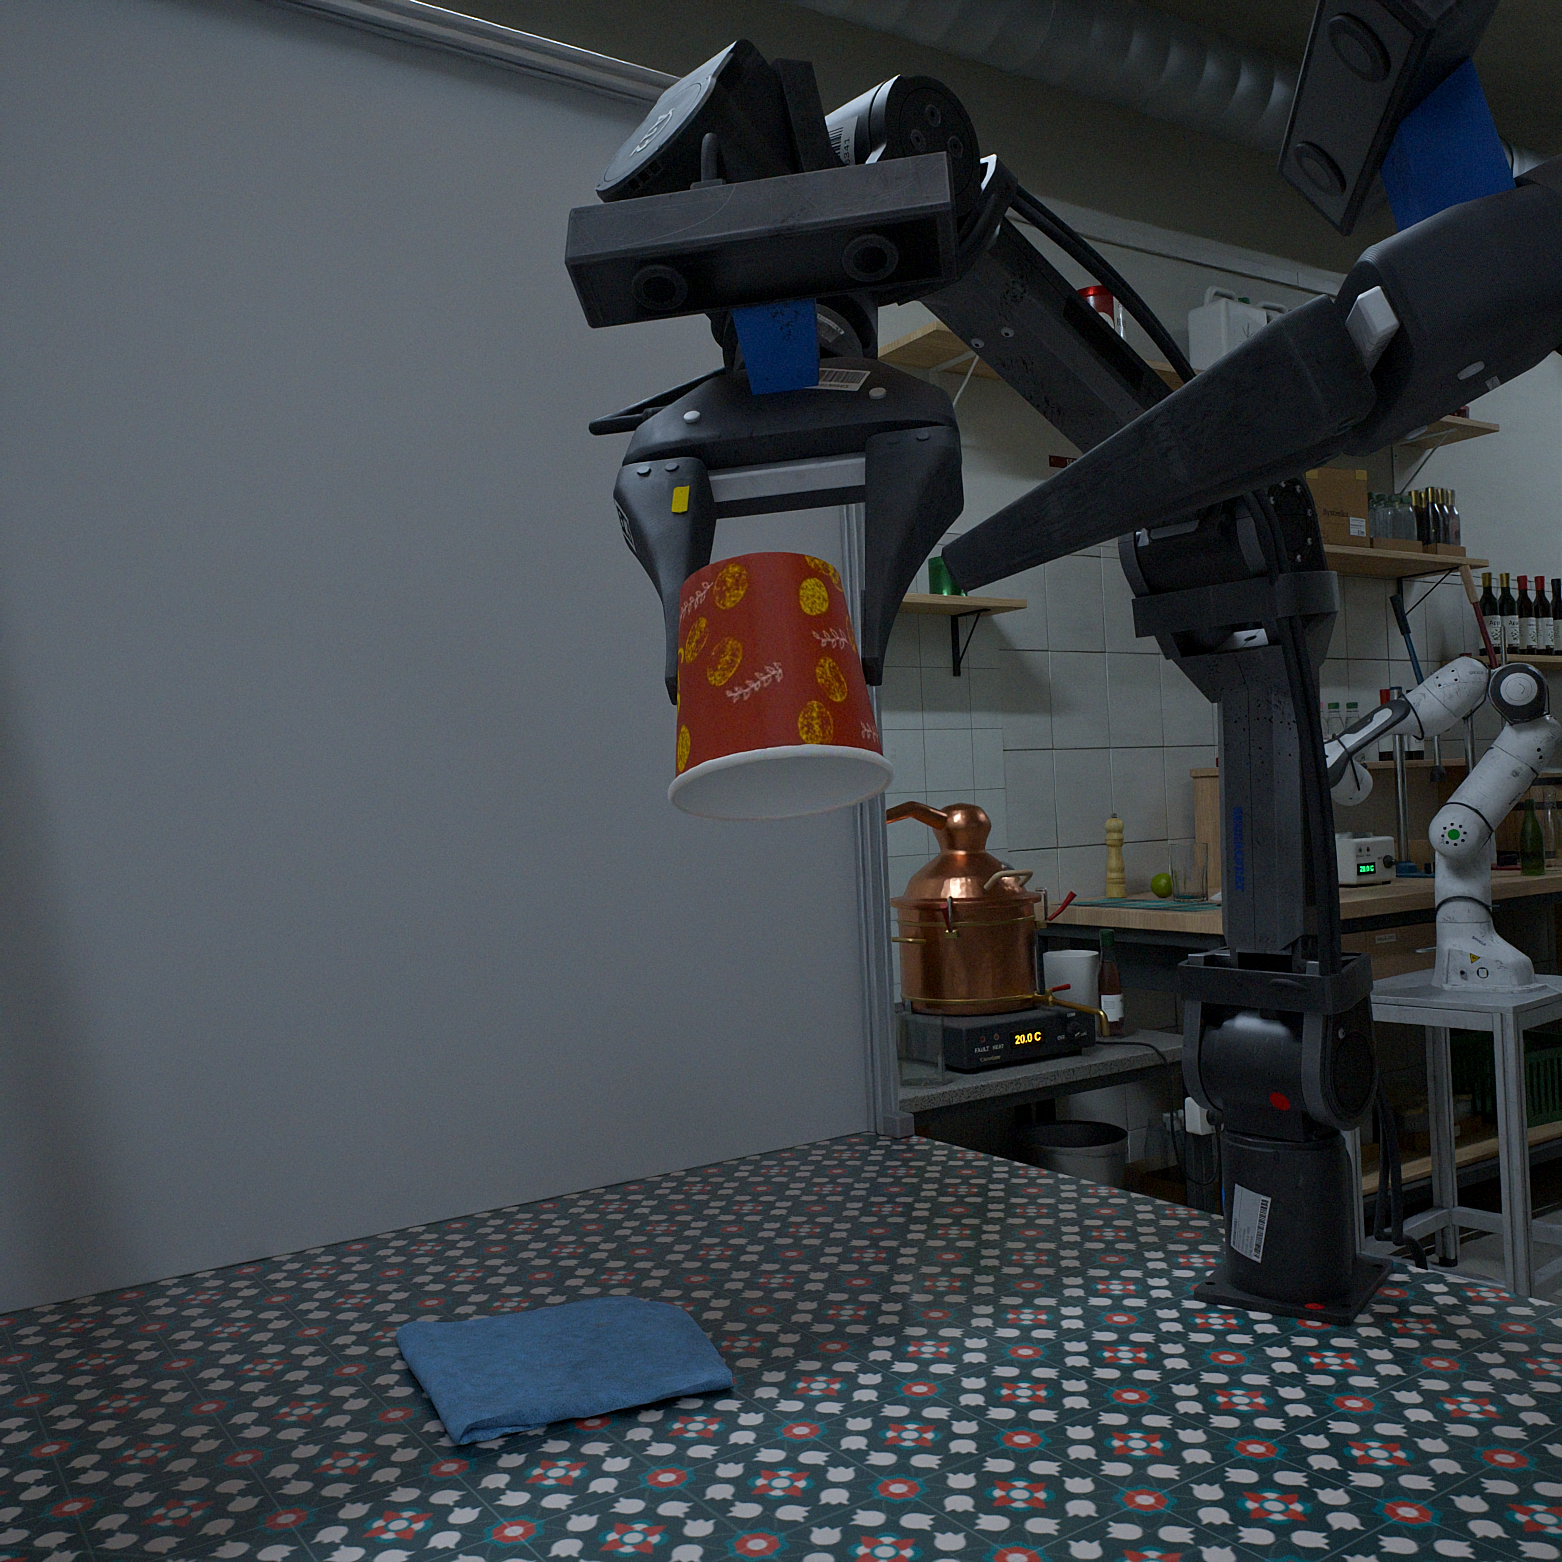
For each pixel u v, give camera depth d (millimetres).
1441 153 335
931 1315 753
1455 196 335
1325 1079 719
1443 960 3043
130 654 869
